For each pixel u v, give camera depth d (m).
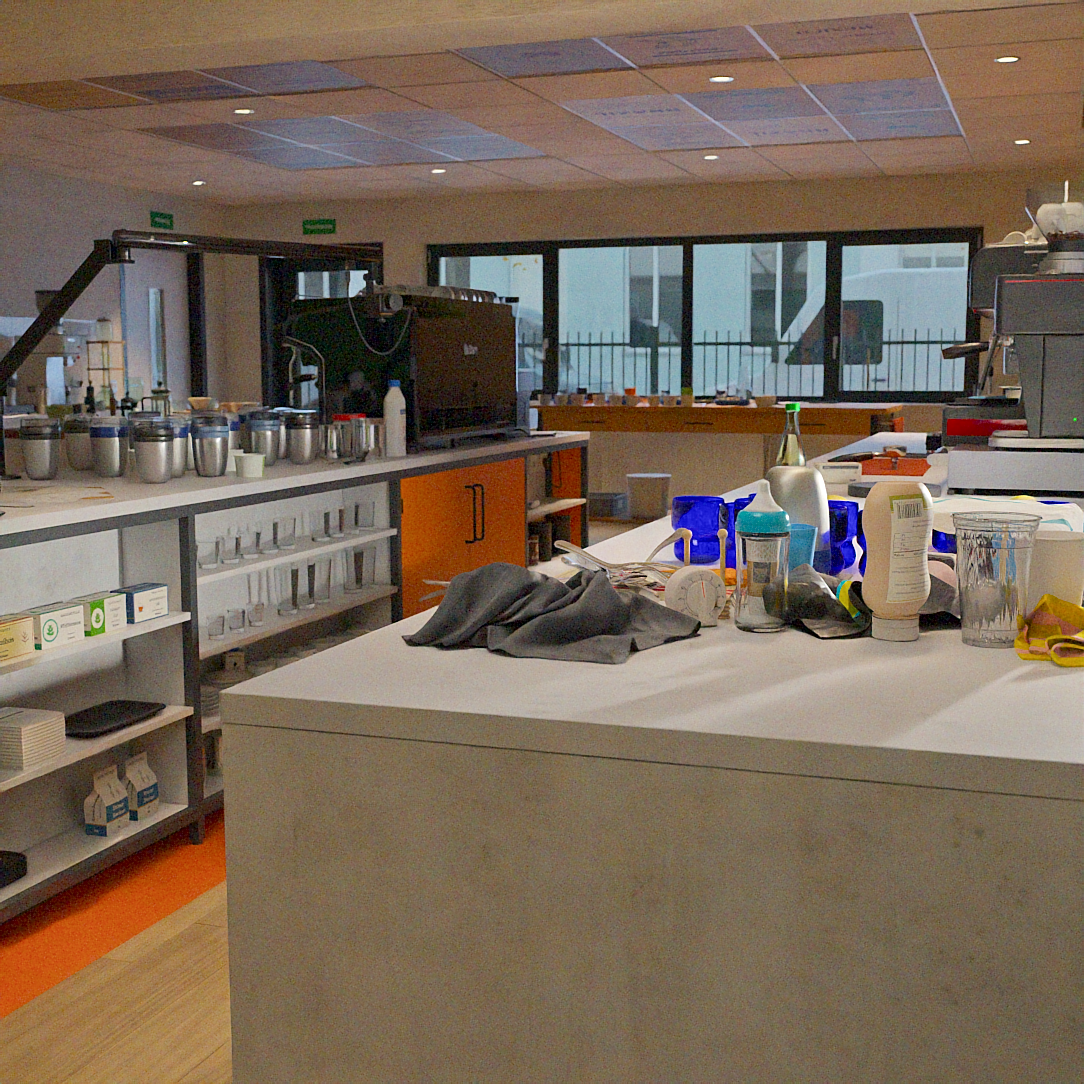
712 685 1.419
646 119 7.843
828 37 5.873
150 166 9.581
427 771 1.334
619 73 6.539
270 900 1.407
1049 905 1.163
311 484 4.168
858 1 3.581
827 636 1.649
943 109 7.555
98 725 3.441
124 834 3.465
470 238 11.250
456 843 1.333
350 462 4.514
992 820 1.170
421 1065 1.372
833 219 10.326
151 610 3.508
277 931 1.408
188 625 3.619
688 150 8.936
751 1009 1.256
